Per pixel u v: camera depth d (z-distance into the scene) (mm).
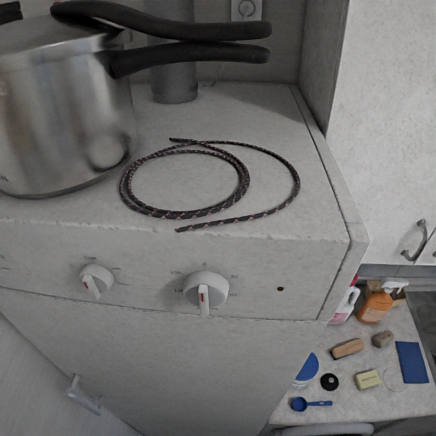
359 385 866
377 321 1053
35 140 264
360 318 1071
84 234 289
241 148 409
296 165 372
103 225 280
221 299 312
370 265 1166
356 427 963
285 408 842
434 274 1179
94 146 307
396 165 480
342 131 452
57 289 372
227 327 391
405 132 437
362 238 266
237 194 313
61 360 594
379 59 367
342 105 423
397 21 327
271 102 583
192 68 549
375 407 819
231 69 713
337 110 429
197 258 298
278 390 575
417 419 962
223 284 308
